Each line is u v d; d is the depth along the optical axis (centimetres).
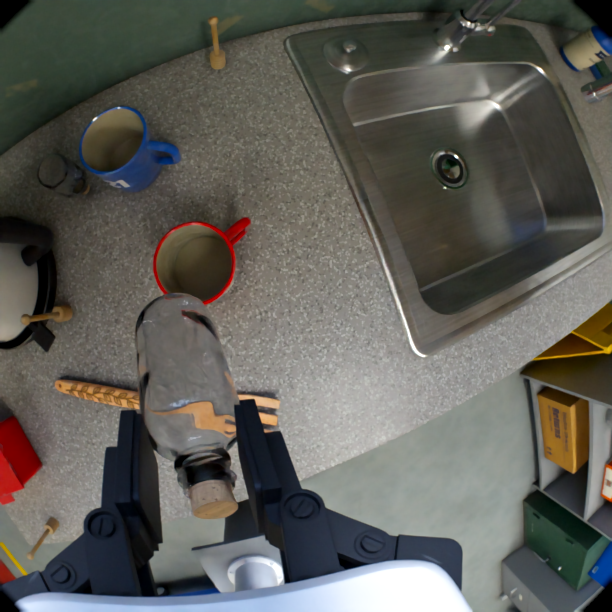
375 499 147.0
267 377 45.2
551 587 120.6
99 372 42.3
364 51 42.9
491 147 65.2
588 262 50.8
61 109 38.0
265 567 65.7
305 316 45.3
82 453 42.5
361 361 46.6
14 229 25.6
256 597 5.3
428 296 60.1
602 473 109.0
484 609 168.6
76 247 40.9
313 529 8.2
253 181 43.3
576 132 49.5
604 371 113.0
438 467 150.0
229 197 43.1
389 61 44.1
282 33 42.1
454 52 45.0
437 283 65.0
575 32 49.3
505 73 51.4
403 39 44.1
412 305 46.7
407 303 46.5
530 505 152.9
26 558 126.2
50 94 33.2
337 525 8.9
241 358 44.6
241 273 43.9
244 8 34.9
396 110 60.5
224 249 42.9
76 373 41.9
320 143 44.0
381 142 62.1
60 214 40.2
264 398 44.2
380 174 62.5
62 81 32.3
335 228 45.0
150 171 38.2
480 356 48.9
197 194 42.6
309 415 46.2
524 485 159.7
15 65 23.7
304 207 44.3
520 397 153.7
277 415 45.6
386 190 62.8
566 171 56.5
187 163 42.1
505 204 66.3
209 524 138.3
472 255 65.9
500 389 151.5
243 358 44.6
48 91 32.4
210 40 39.7
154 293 42.7
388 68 44.2
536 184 66.6
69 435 42.1
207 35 38.3
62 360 41.5
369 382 46.9
